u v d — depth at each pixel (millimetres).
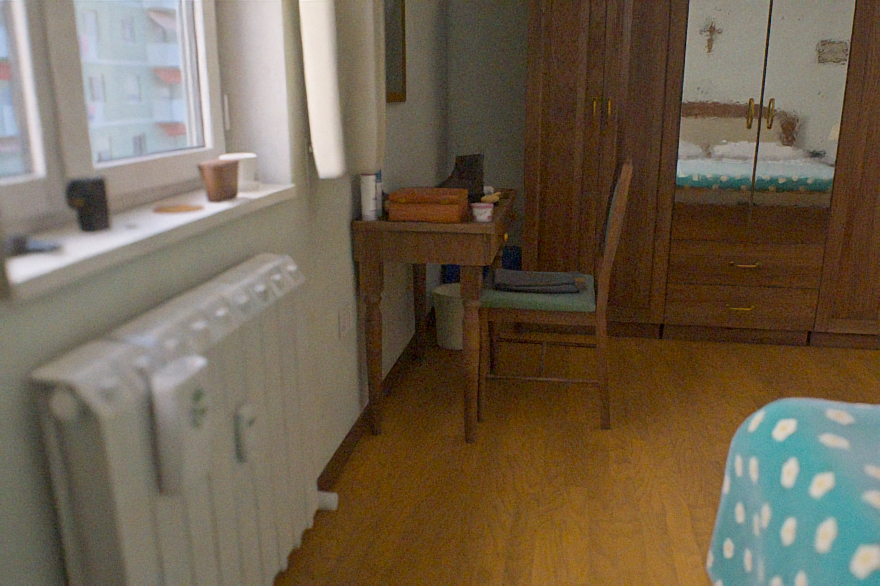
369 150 1742
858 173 3062
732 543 1465
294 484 1568
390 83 2595
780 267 3216
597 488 2151
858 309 3206
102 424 904
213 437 1193
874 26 2908
